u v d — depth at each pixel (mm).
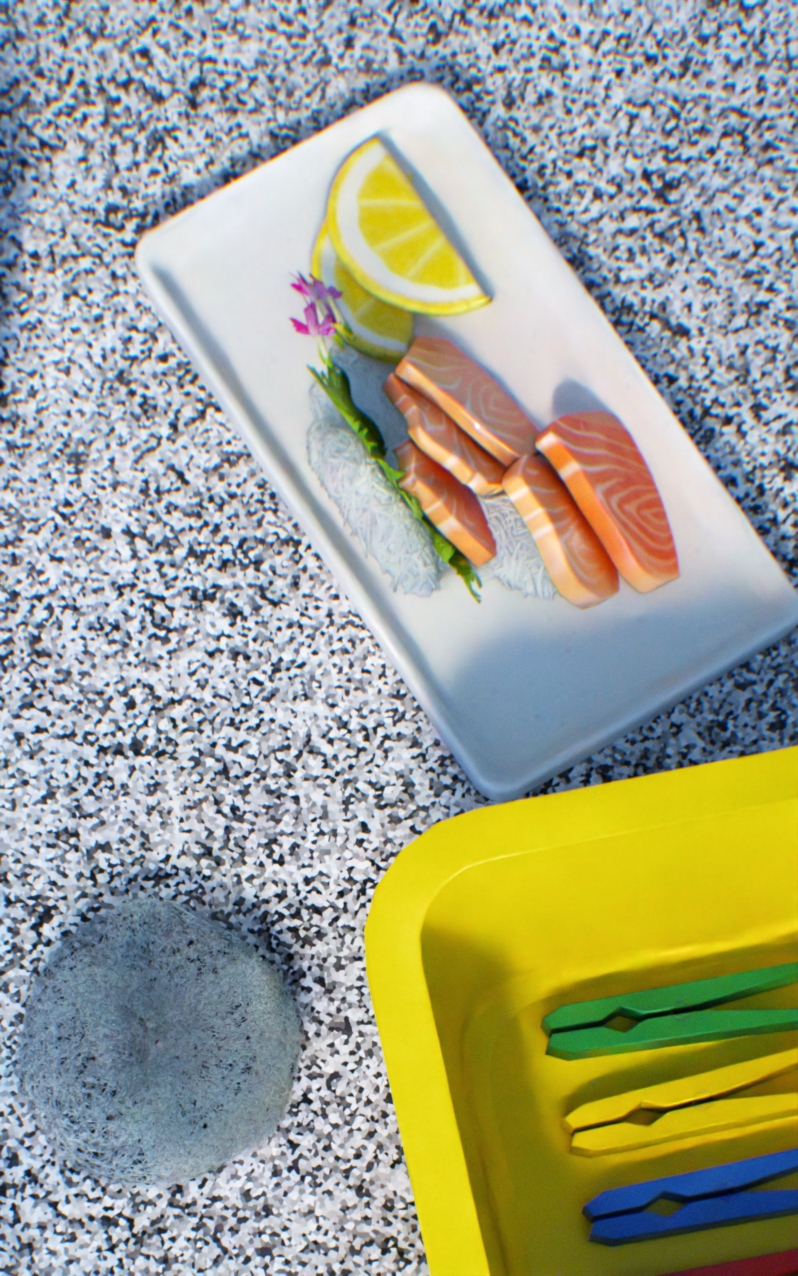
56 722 919
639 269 954
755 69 970
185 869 908
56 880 907
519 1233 878
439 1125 802
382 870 908
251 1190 885
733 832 835
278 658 924
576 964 893
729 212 959
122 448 940
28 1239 881
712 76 970
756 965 898
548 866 831
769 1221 879
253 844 910
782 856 855
